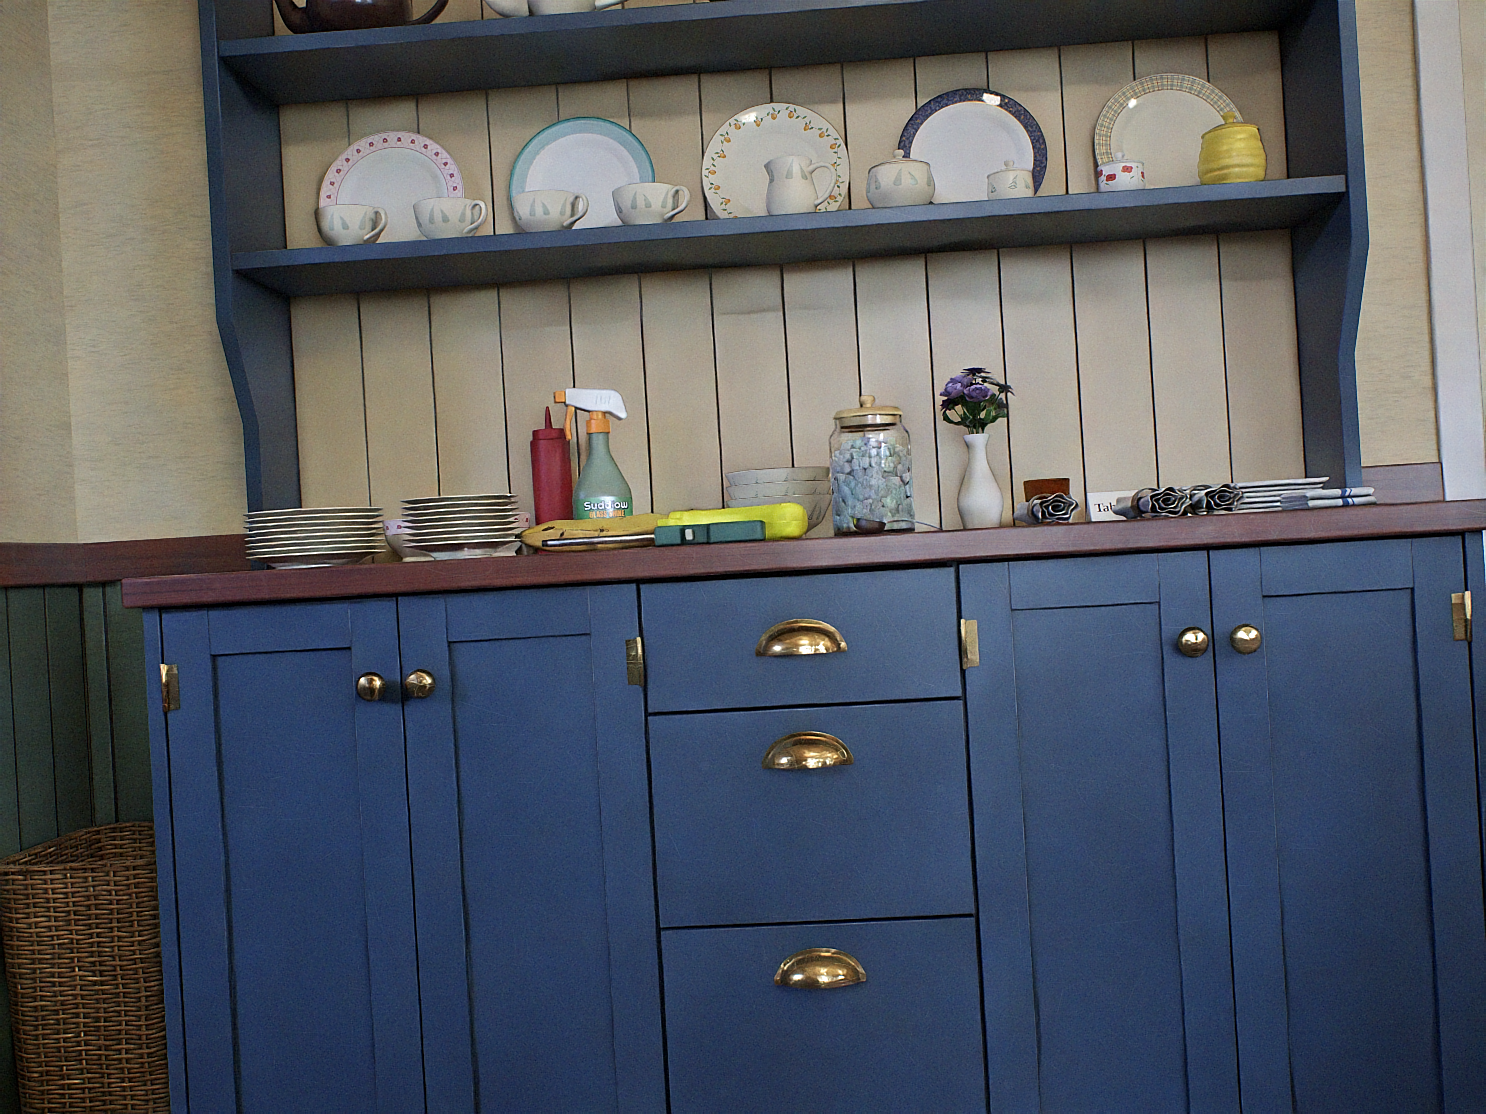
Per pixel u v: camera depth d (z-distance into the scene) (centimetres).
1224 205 186.4
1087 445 205.1
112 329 215.8
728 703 164.6
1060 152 205.3
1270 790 161.4
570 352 208.9
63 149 216.2
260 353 198.7
